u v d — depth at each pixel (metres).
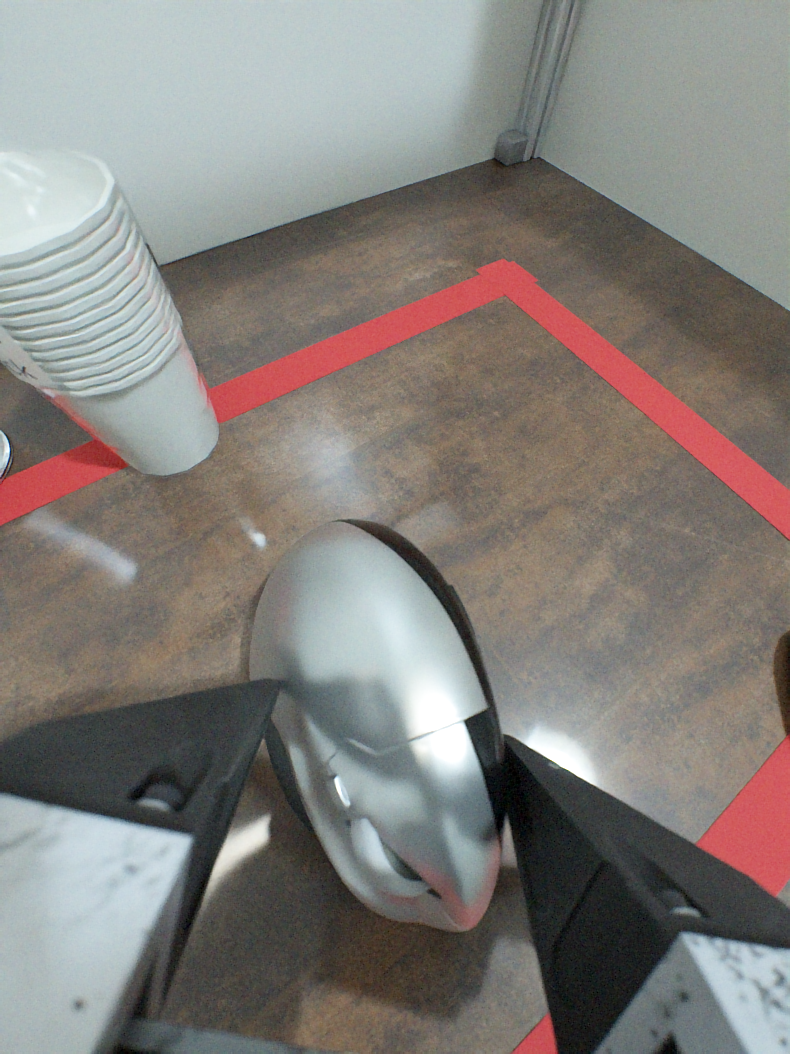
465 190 0.332
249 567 0.181
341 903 0.131
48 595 0.173
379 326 0.254
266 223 0.295
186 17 0.199
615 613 0.176
